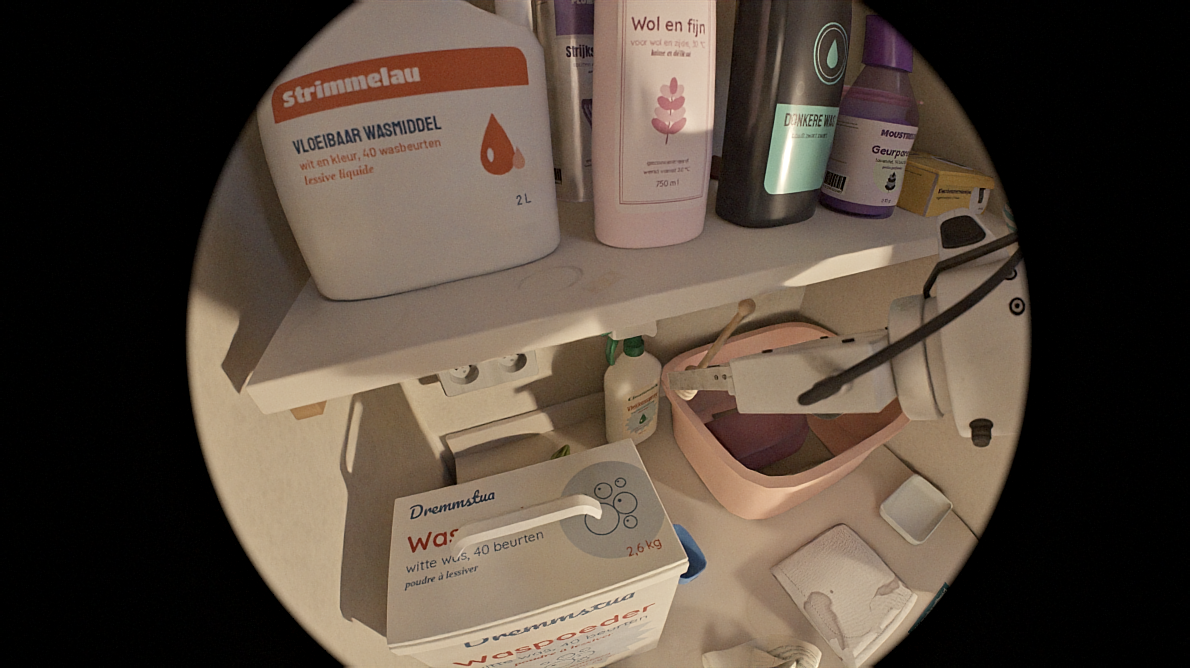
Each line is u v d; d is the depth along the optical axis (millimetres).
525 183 212
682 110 209
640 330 506
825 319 691
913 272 507
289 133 148
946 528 464
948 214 188
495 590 212
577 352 598
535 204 223
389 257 197
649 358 545
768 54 216
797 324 677
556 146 333
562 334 197
